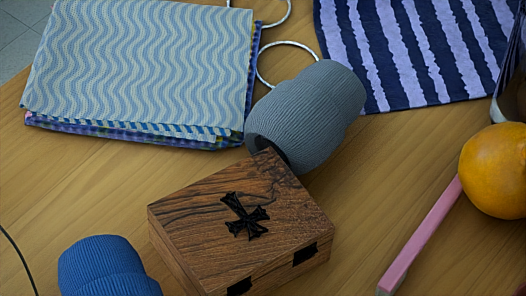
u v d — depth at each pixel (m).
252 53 0.854
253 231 0.709
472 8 0.909
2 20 2.107
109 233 0.756
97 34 0.851
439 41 0.883
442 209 0.762
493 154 0.735
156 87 0.820
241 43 0.852
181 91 0.818
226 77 0.829
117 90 0.817
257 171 0.741
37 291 0.725
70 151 0.799
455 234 0.770
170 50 0.844
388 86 0.851
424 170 0.804
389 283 0.723
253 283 0.709
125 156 0.799
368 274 0.746
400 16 0.899
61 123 0.803
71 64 0.829
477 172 0.742
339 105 0.779
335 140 0.773
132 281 0.671
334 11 0.893
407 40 0.882
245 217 0.714
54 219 0.761
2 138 0.803
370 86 0.850
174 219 0.714
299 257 0.717
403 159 0.809
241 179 0.736
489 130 0.752
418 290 0.740
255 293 0.722
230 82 0.826
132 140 0.803
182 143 0.800
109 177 0.786
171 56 0.840
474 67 0.868
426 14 0.902
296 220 0.718
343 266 0.749
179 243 0.702
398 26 0.892
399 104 0.840
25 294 0.724
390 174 0.800
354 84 0.791
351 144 0.816
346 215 0.776
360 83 0.796
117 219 0.764
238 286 0.697
